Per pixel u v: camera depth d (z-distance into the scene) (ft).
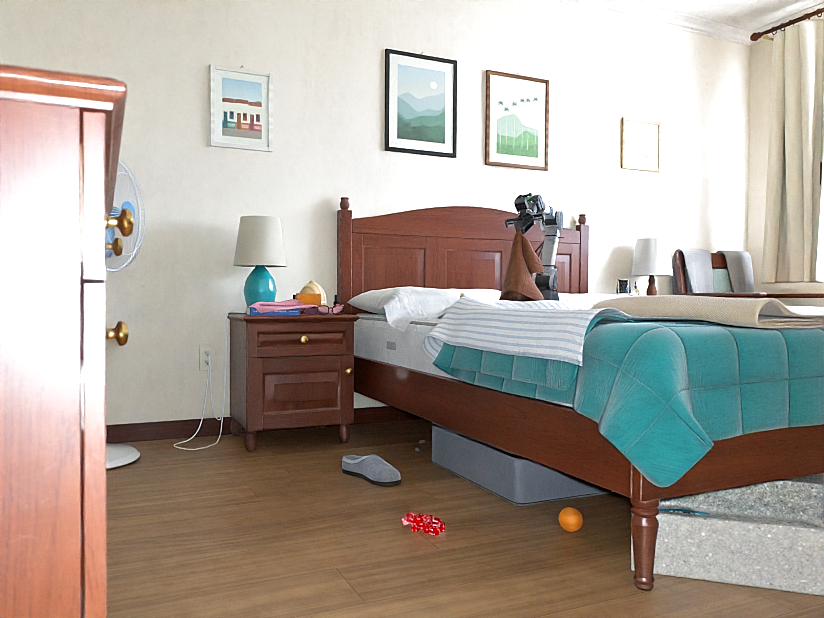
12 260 1.841
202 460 8.351
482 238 11.450
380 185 10.866
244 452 8.790
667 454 4.378
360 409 10.760
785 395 5.105
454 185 11.430
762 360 5.017
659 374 4.561
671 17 13.253
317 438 9.679
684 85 13.571
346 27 10.572
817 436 5.357
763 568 4.753
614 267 12.915
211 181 9.766
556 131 12.285
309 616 4.308
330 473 7.777
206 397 9.799
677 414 4.375
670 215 13.485
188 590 4.676
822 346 5.286
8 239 1.836
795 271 12.704
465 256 11.346
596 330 5.208
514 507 6.564
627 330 4.937
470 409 6.724
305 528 5.935
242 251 9.326
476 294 9.529
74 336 1.908
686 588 4.758
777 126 12.991
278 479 7.510
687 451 4.297
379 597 4.586
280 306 8.926
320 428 10.333
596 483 5.013
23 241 1.851
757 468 5.075
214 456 8.562
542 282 8.994
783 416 5.106
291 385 8.934
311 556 5.299
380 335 9.219
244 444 9.261
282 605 4.458
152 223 9.444
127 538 5.665
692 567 4.909
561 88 12.312
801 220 12.615
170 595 4.597
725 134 14.079
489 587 4.754
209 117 9.735
